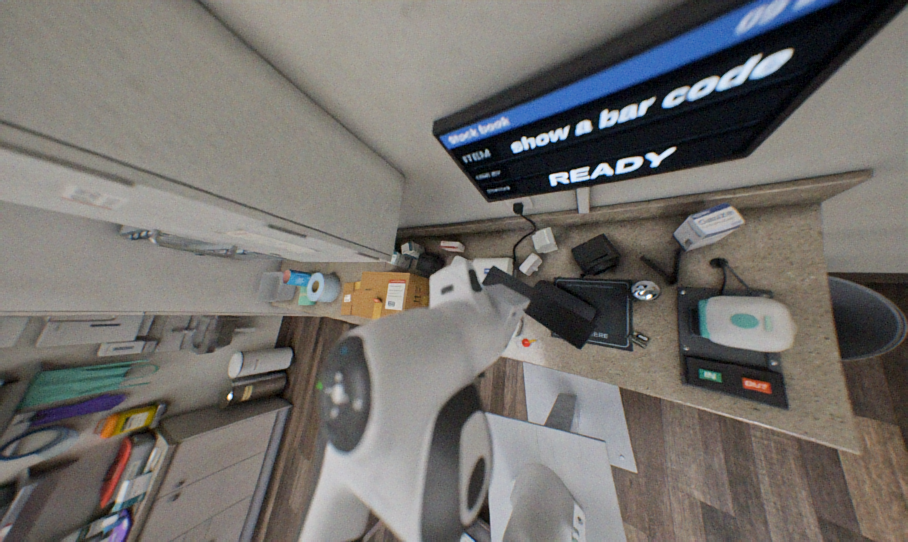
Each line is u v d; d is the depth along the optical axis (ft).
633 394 4.320
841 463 3.382
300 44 1.137
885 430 3.303
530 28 0.956
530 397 5.102
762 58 0.814
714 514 3.743
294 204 1.333
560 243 2.589
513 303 0.965
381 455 0.482
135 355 7.835
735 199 1.830
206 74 1.071
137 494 6.956
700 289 1.974
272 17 1.061
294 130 1.333
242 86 1.161
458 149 1.304
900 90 1.164
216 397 9.291
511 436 2.452
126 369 7.572
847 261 3.010
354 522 0.766
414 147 1.689
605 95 0.933
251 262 5.641
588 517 2.064
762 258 1.876
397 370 0.487
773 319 1.360
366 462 0.486
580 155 1.249
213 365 9.154
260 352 9.532
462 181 2.047
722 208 1.698
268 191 1.234
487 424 0.646
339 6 0.978
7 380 6.620
